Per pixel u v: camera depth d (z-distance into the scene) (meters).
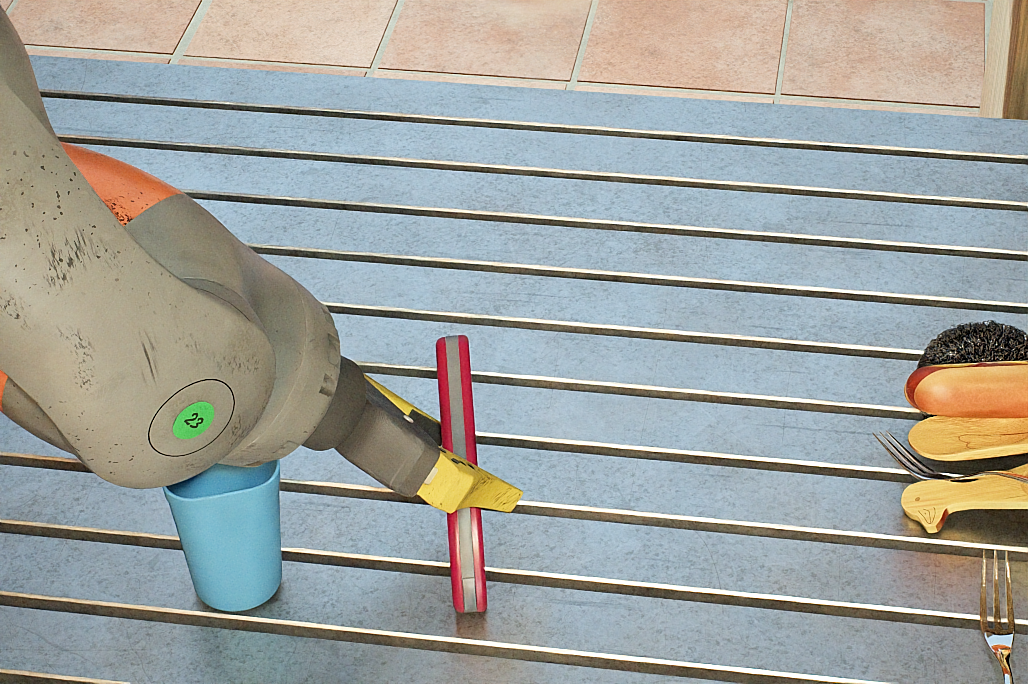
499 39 3.016
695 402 1.323
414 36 3.030
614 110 1.572
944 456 1.227
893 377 1.335
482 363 1.357
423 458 1.094
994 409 1.217
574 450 1.303
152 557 1.235
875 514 1.243
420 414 1.213
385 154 1.538
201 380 0.933
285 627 1.195
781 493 1.259
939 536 1.228
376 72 2.960
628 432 1.304
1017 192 1.479
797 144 1.536
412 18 3.068
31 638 1.189
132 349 0.905
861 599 1.192
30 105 0.869
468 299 1.408
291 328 1.030
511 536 1.239
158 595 1.211
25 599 1.217
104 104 1.599
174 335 0.915
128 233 0.898
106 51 3.030
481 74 2.950
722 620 1.183
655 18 3.046
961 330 1.297
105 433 0.927
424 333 1.382
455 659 1.168
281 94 1.602
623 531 1.239
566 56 2.977
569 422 1.312
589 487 1.268
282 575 1.220
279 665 1.168
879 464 1.275
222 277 0.963
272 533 1.166
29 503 1.272
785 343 1.366
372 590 1.209
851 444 1.289
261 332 0.957
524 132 1.554
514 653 1.177
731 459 1.286
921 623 1.190
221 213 1.489
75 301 0.884
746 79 2.918
